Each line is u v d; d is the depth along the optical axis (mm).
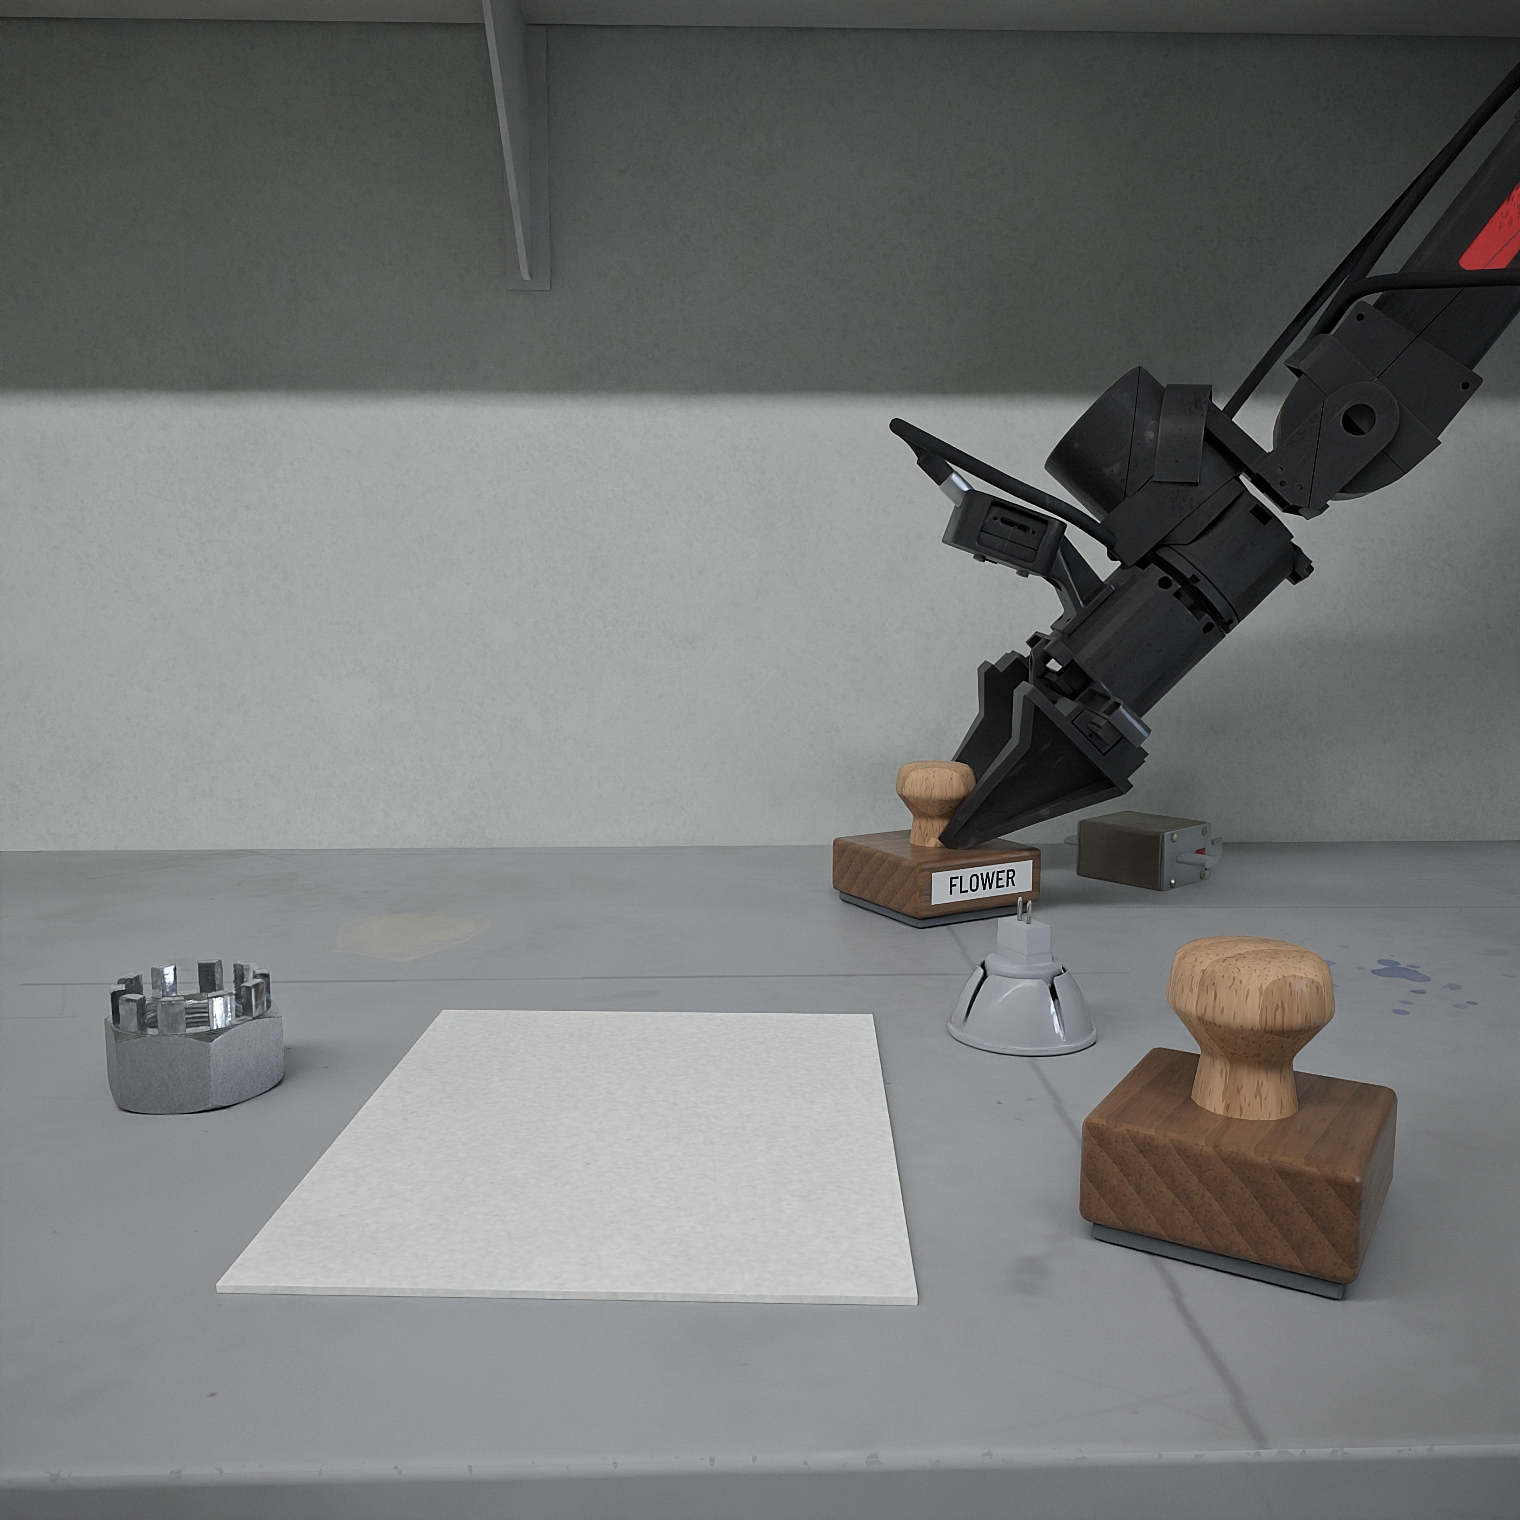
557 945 578
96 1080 423
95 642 769
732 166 747
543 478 765
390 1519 241
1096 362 767
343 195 742
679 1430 250
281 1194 345
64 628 767
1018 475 774
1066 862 744
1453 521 786
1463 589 791
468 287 750
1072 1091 414
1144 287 763
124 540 762
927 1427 251
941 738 792
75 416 752
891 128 747
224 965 548
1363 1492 247
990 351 764
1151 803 802
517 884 692
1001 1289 299
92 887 685
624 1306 292
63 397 751
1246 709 796
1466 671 798
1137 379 618
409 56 734
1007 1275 305
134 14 717
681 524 771
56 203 737
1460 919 621
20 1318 288
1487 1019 481
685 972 538
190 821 784
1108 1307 292
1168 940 585
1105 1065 436
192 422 755
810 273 756
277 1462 241
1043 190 754
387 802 786
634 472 767
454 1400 259
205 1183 352
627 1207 333
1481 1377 266
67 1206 339
